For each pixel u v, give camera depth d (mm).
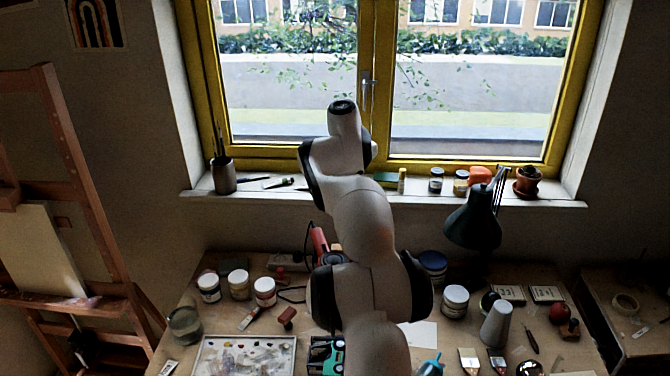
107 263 1284
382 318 621
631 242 1463
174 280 1769
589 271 1496
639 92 1161
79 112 1358
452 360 1176
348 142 931
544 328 1258
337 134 988
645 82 1143
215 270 1528
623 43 1091
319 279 651
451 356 1188
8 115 1386
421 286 644
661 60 1102
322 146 934
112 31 1198
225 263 1530
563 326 1260
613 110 1201
